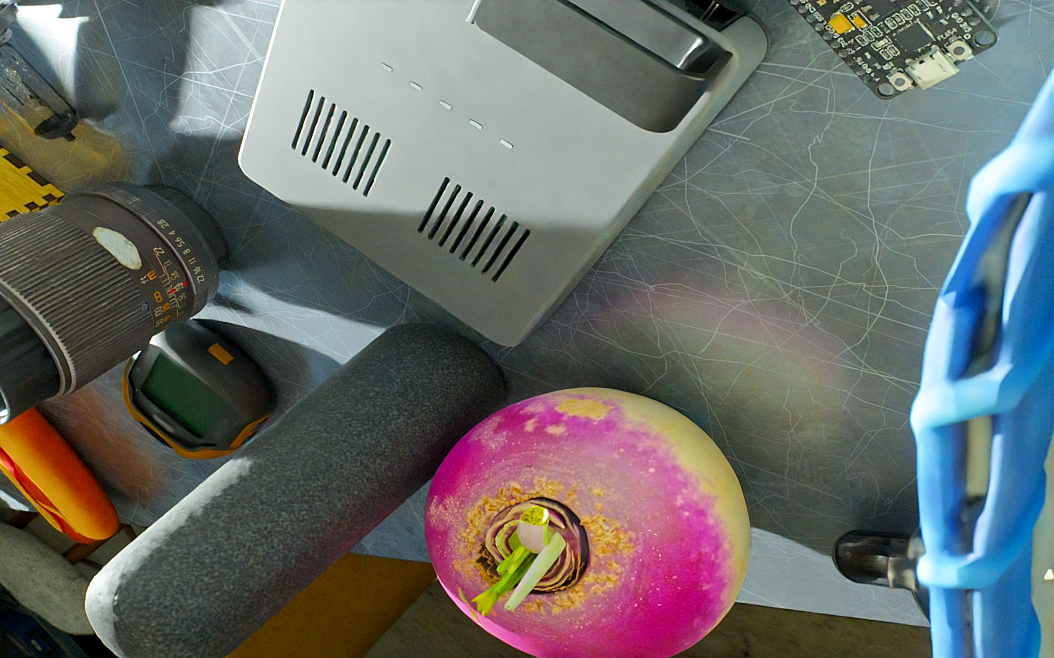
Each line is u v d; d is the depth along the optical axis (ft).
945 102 0.669
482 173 0.815
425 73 0.780
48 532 14.178
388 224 0.915
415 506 1.381
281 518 0.878
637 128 0.710
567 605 0.848
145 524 1.989
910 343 0.801
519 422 0.917
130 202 1.122
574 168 0.762
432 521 0.938
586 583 0.842
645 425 0.887
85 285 1.043
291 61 0.849
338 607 7.664
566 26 0.611
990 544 0.348
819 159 0.742
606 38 0.602
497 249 0.917
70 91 1.191
